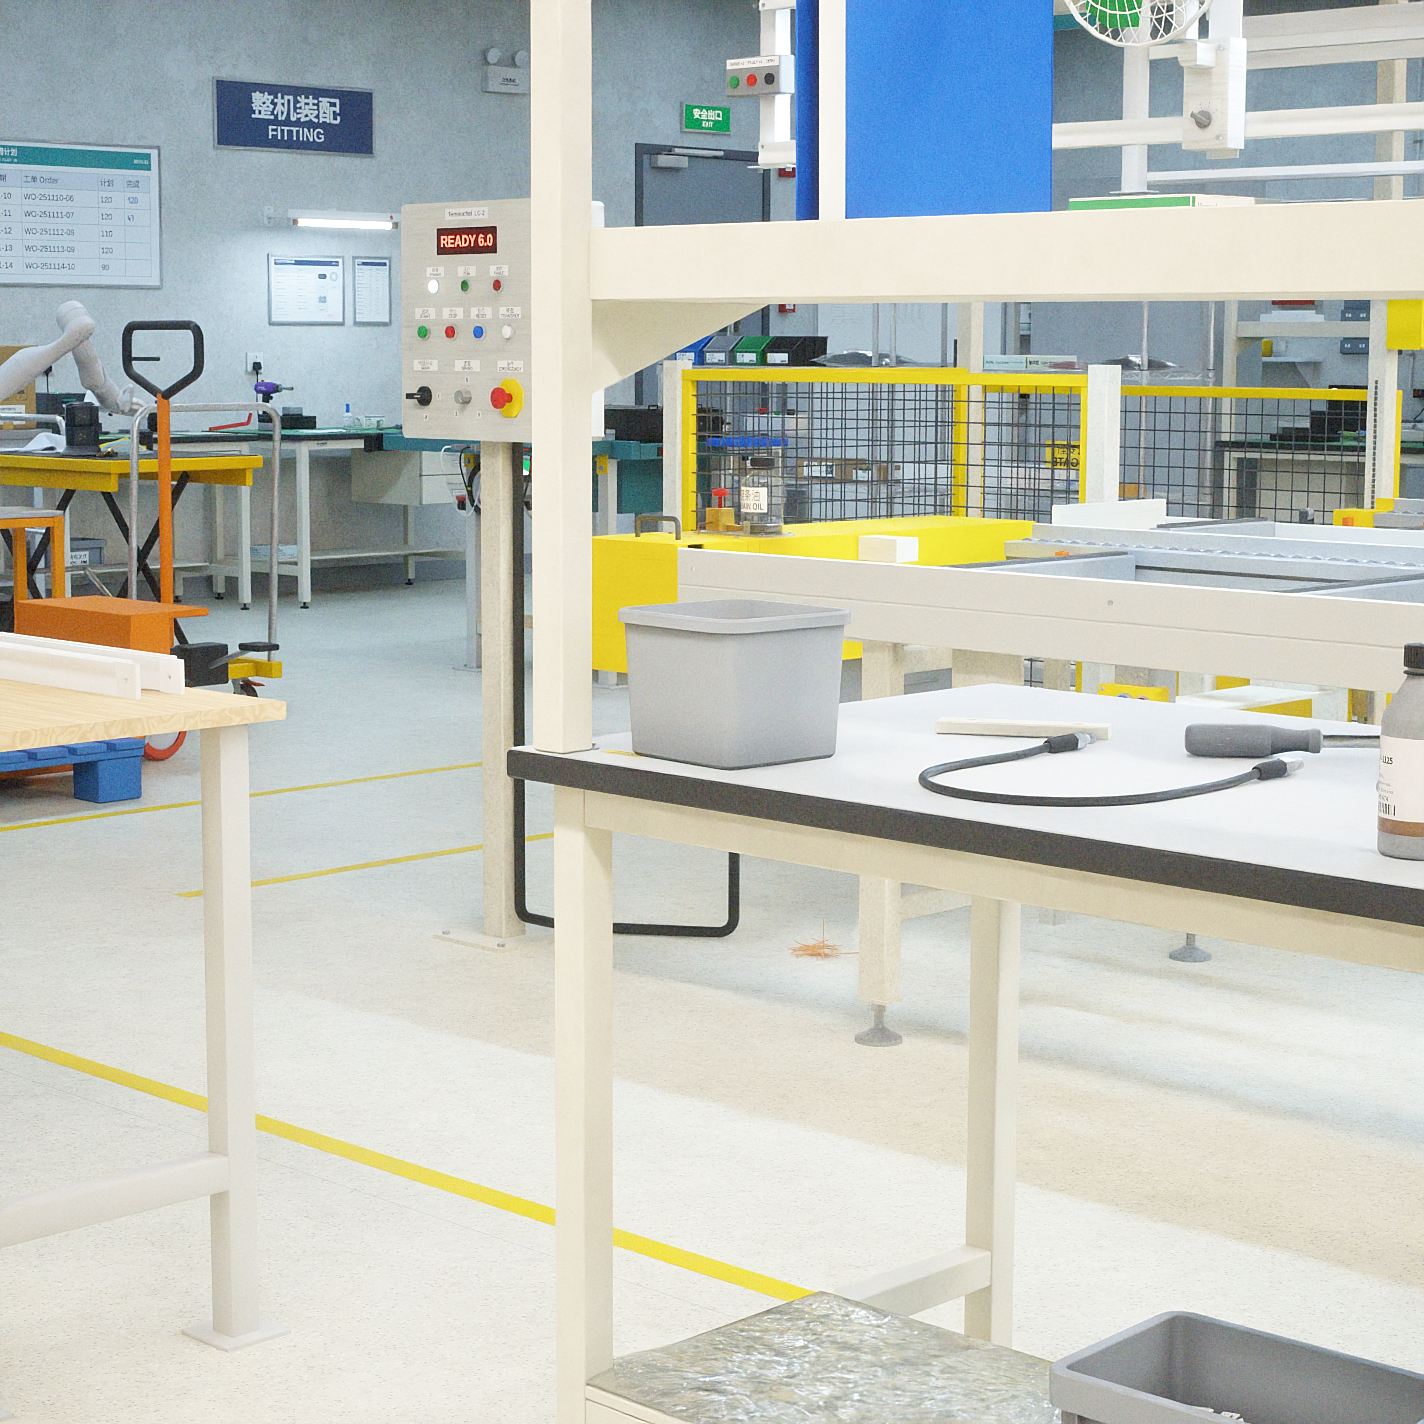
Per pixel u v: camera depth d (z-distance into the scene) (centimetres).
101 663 321.2
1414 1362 316.9
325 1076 439.8
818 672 243.9
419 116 1322.5
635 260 240.9
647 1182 385.0
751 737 239.8
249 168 1255.7
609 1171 257.2
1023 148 243.4
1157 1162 395.0
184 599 1250.7
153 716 303.2
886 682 452.9
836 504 1308.8
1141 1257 353.7
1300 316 1143.4
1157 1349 240.0
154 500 1235.8
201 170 1237.3
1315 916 198.1
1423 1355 319.1
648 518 494.2
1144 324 984.9
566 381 244.5
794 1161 395.1
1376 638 385.8
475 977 509.0
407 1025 473.0
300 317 1282.9
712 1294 339.6
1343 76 1480.5
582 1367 257.4
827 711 245.4
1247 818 216.1
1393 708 198.7
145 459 824.9
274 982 504.3
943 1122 415.2
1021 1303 336.6
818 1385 257.7
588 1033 253.7
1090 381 573.2
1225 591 402.4
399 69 1311.3
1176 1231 364.2
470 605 982.5
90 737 297.7
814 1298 284.9
